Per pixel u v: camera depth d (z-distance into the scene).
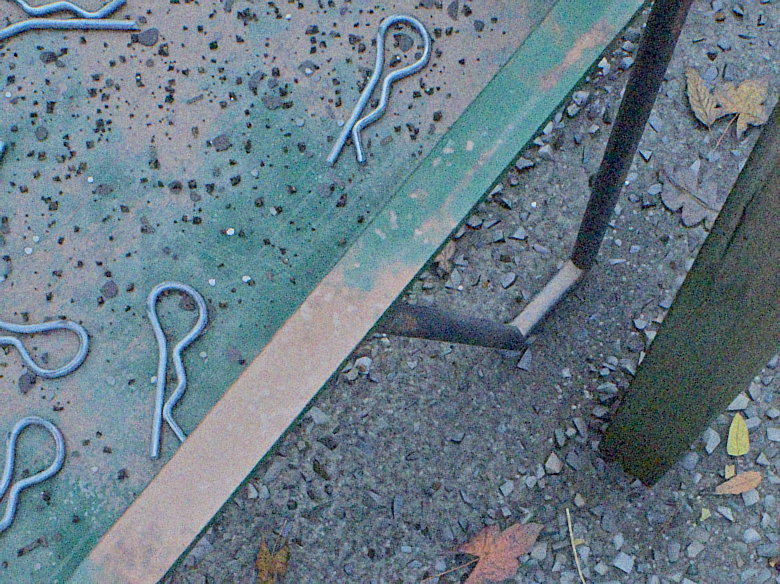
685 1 0.528
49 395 0.447
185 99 0.463
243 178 0.458
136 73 0.464
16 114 0.464
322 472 0.813
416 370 0.823
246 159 0.460
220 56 0.466
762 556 0.803
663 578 0.803
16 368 0.449
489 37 0.465
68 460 0.444
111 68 0.466
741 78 0.851
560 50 0.212
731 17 0.859
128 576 0.200
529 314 0.805
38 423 0.442
